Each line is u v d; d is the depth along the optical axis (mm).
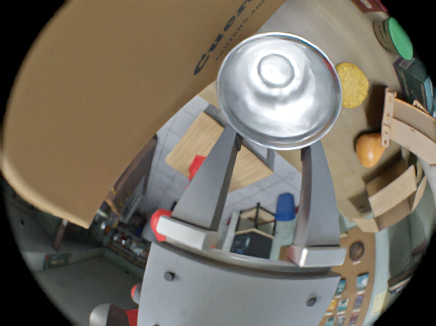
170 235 73
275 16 130
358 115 186
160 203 3134
